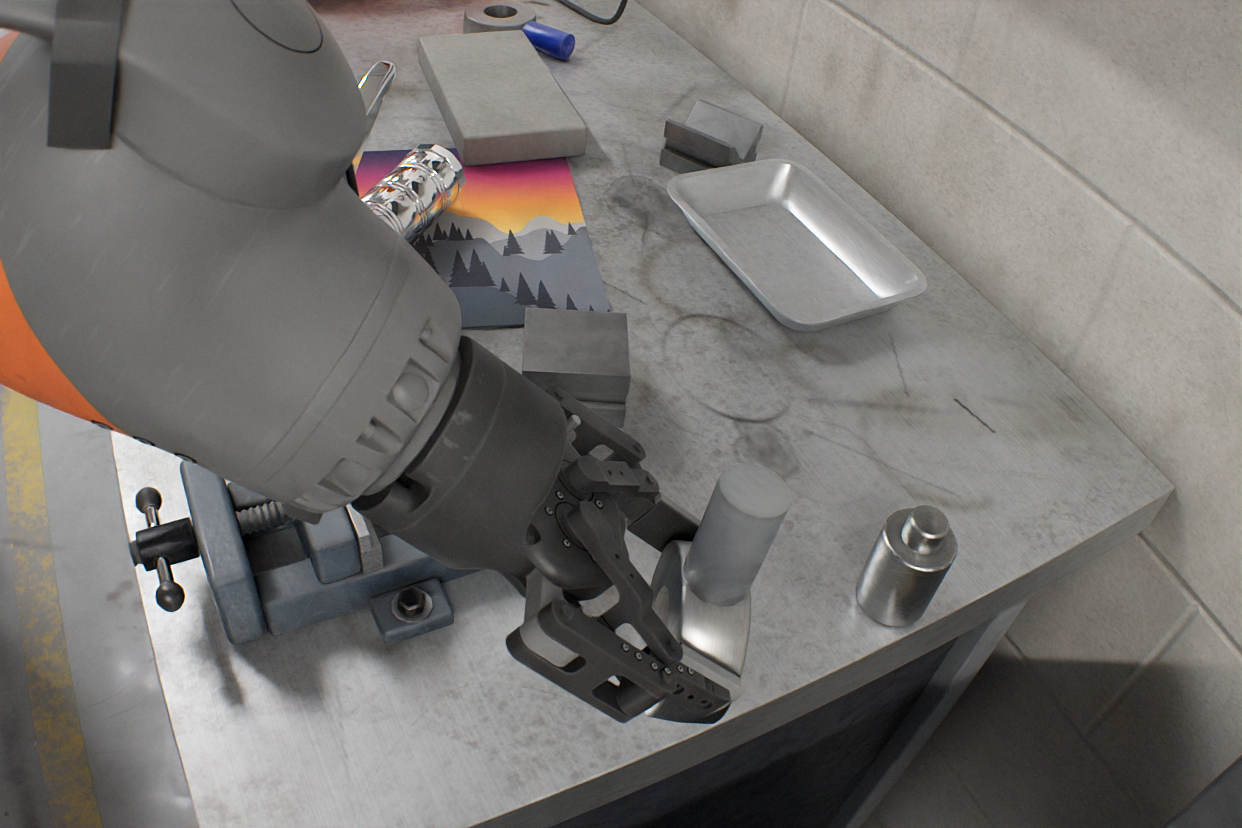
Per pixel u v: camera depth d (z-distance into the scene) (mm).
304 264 287
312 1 1101
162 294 259
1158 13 560
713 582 391
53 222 239
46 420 1721
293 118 256
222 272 268
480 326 697
